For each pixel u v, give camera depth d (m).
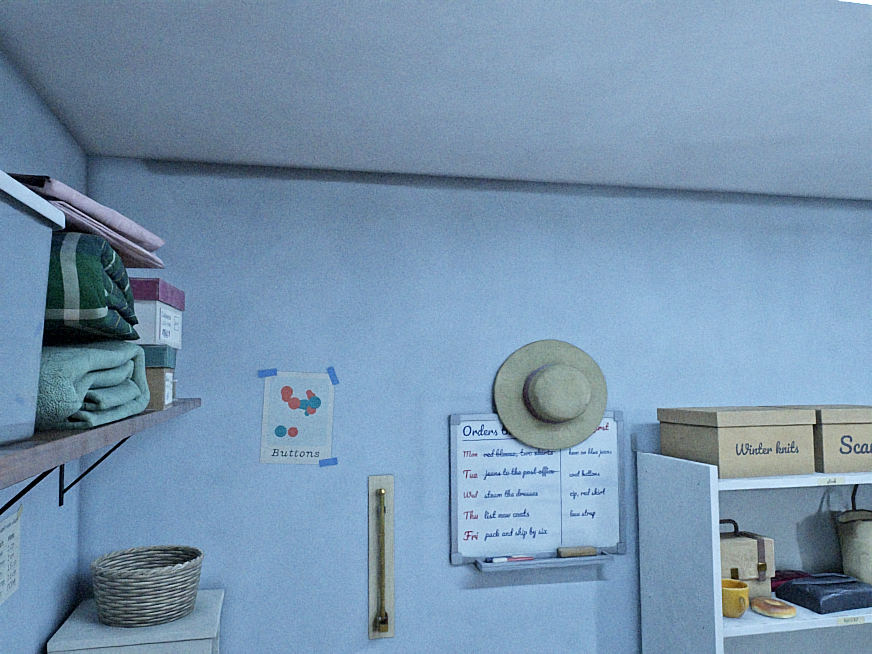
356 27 1.204
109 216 0.778
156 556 1.800
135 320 0.935
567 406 2.004
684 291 2.252
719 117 1.638
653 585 2.040
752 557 1.940
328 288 2.002
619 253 2.210
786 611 1.836
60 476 1.644
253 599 1.902
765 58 1.334
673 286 2.244
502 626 2.049
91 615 1.662
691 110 1.594
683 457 1.984
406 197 2.070
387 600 1.976
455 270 2.088
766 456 1.880
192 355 1.909
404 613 1.989
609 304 2.191
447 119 1.638
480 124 1.672
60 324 0.705
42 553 1.525
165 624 1.597
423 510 2.020
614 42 1.265
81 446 0.658
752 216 2.326
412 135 1.744
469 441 2.055
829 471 1.925
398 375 2.030
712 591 1.771
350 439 1.988
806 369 2.333
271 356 1.955
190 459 1.890
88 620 1.627
